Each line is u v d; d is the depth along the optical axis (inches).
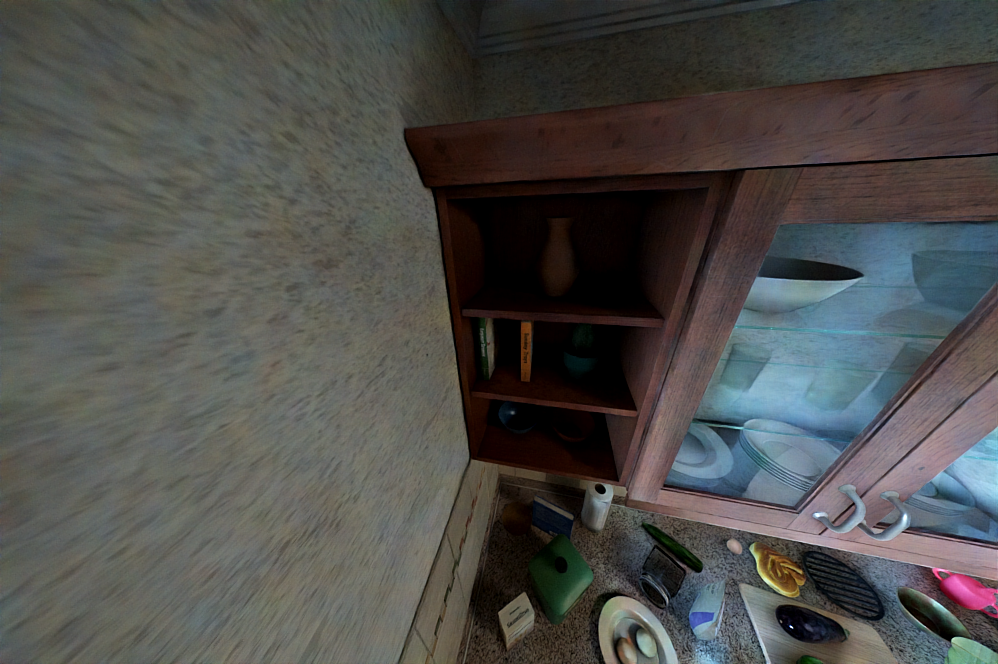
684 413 19.09
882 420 16.32
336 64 9.27
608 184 14.52
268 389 7.74
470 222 21.76
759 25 17.94
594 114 11.18
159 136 5.33
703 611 30.16
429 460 19.10
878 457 17.38
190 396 6.06
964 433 15.47
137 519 5.38
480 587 35.51
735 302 14.86
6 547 4.07
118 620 5.22
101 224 4.72
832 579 34.50
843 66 17.97
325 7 8.71
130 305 5.11
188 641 6.31
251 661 7.78
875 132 10.34
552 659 29.68
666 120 10.93
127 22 4.85
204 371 6.27
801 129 10.66
